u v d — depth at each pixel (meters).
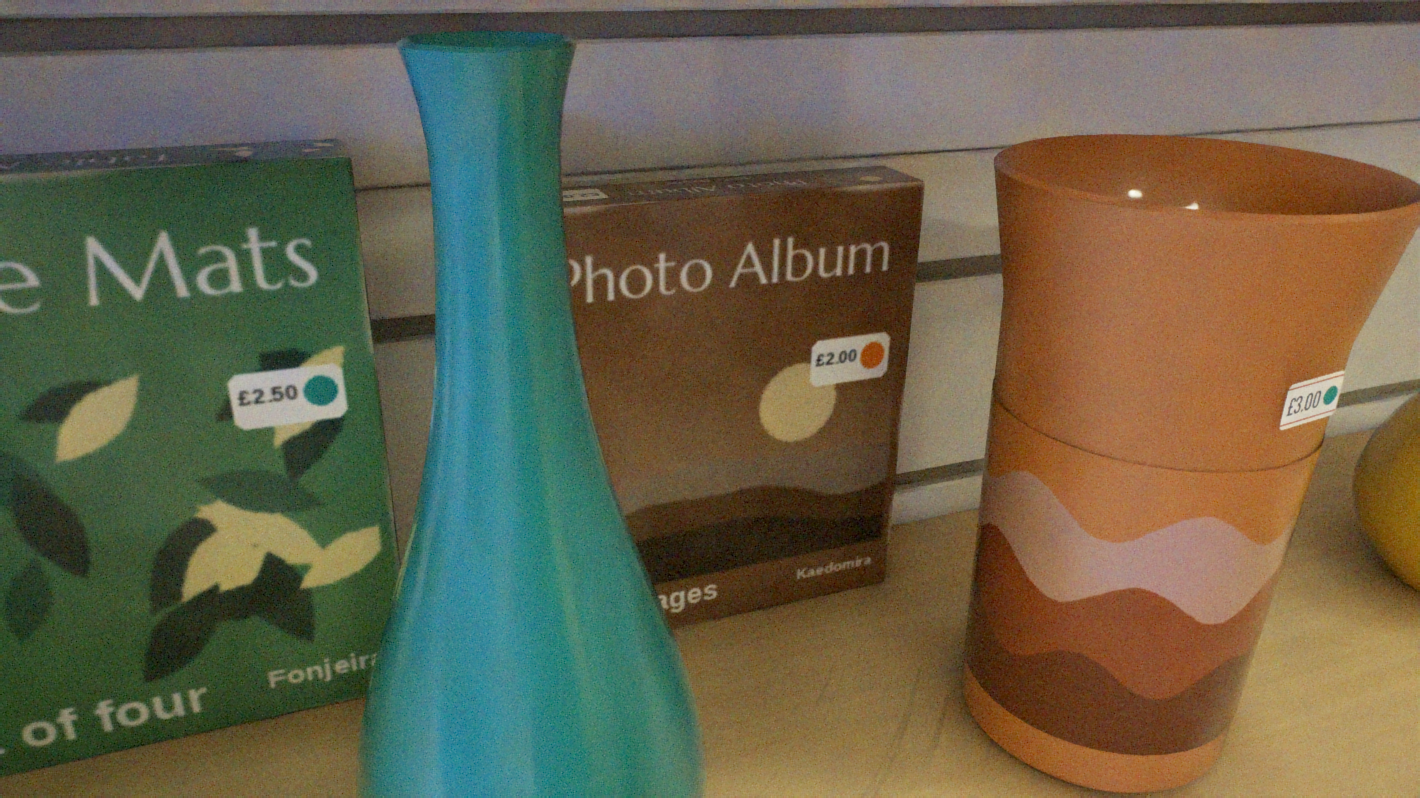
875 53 0.402
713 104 0.387
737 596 0.425
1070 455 0.302
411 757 0.237
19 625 0.325
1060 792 0.344
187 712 0.357
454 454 0.224
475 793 0.232
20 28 0.312
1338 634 0.424
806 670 0.399
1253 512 0.295
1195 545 0.297
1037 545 0.320
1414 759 0.360
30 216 0.283
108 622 0.335
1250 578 0.307
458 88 0.193
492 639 0.228
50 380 0.301
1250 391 0.277
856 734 0.367
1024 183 0.285
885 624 0.426
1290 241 0.253
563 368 0.223
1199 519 0.293
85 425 0.309
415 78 0.197
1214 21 0.469
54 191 0.283
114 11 0.309
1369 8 0.498
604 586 0.236
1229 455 0.285
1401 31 0.495
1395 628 0.428
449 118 0.198
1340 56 0.488
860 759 0.356
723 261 0.364
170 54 0.318
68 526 0.319
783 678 0.394
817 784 0.346
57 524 0.317
